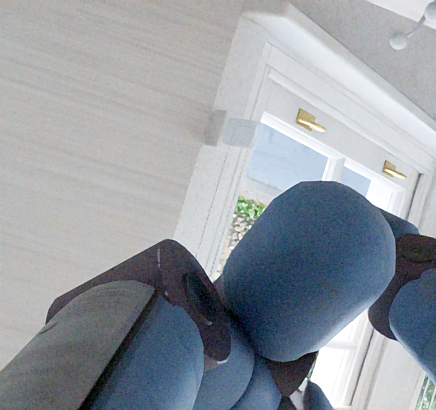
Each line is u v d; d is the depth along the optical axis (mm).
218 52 830
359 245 75
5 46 776
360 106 1089
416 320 102
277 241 78
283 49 911
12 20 776
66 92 794
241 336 83
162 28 814
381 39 1093
